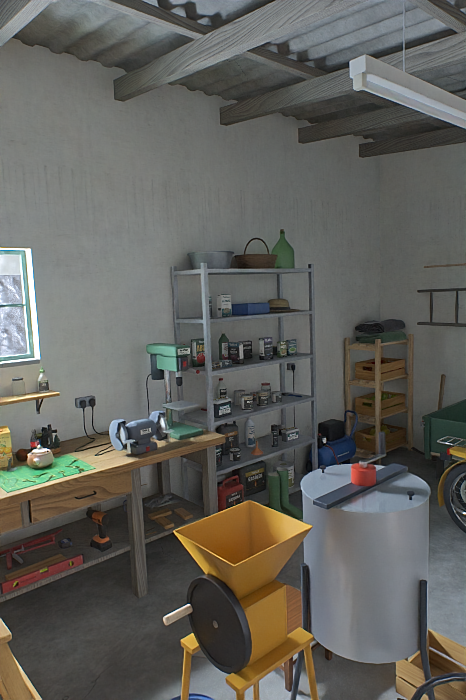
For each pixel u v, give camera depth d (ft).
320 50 10.403
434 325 17.323
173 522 11.184
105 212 11.660
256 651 5.340
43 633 9.300
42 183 10.692
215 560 5.092
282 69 10.703
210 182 13.561
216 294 13.945
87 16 9.204
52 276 10.958
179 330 13.039
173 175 12.790
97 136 11.415
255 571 5.205
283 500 13.664
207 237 13.616
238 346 13.205
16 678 4.449
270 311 14.064
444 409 15.102
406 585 6.267
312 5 7.321
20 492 8.412
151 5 8.430
